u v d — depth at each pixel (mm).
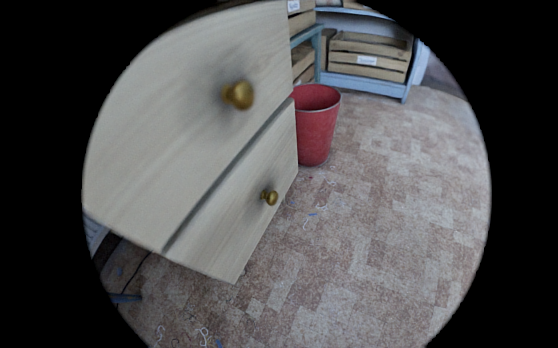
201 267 257
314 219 623
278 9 216
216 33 154
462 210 577
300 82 812
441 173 679
